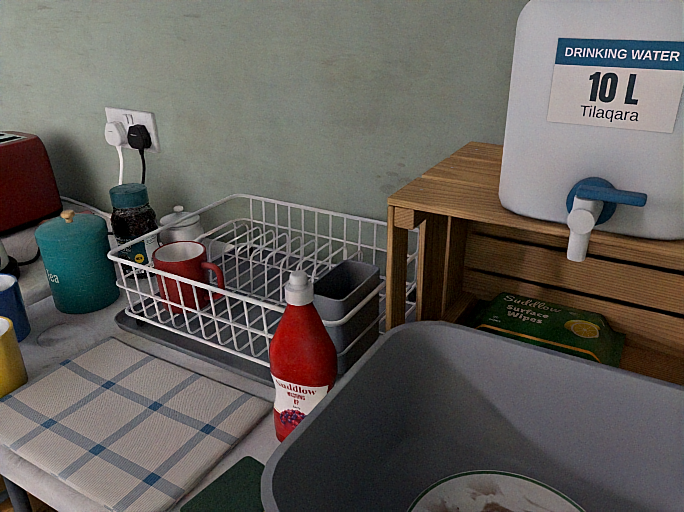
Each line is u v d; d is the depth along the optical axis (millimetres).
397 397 657
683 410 543
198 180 1218
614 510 589
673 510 567
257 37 1005
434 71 868
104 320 944
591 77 484
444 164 744
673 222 500
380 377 619
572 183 526
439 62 859
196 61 1095
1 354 740
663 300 788
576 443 607
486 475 611
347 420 565
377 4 873
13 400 749
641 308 807
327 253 1115
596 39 471
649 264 779
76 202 1442
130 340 890
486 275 911
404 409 669
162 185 1283
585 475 612
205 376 800
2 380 751
